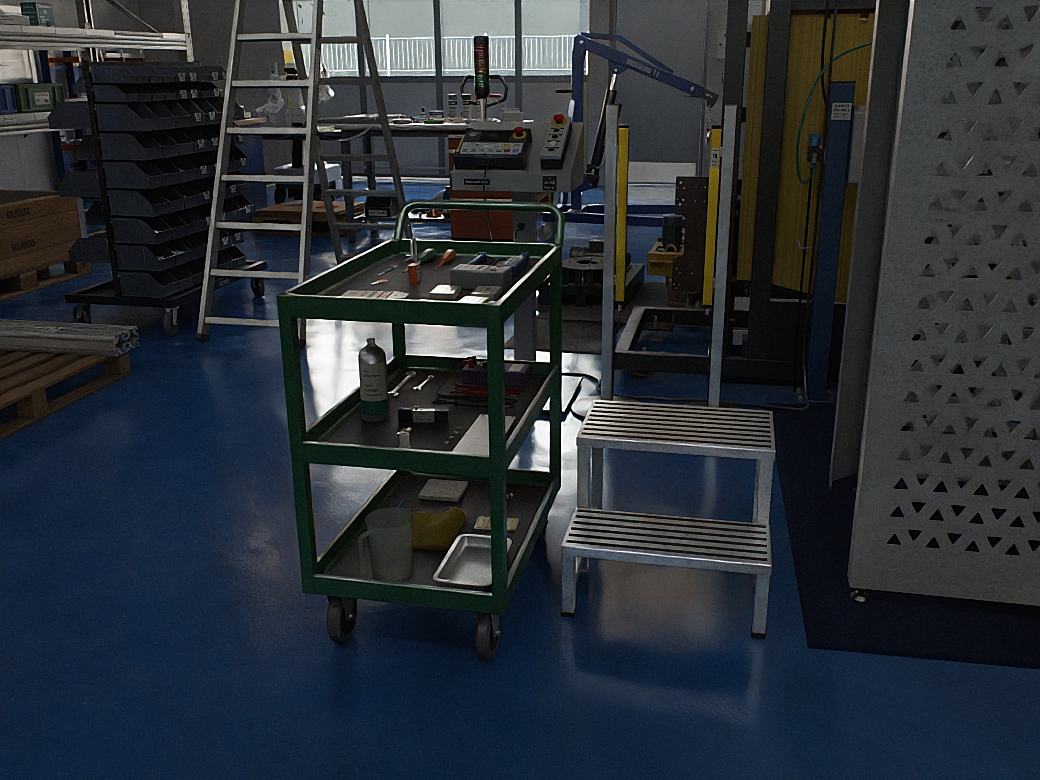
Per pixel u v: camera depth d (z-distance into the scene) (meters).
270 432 3.652
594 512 2.525
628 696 2.111
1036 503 2.277
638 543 2.362
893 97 2.749
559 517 2.949
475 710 2.069
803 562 2.668
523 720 2.037
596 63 10.582
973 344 2.197
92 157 4.939
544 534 2.808
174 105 5.022
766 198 3.849
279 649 2.291
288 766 1.908
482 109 3.882
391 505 2.645
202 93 5.256
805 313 3.855
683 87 7.195
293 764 1.913
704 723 2.023
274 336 4.953
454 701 2.099
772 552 2.728
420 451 2.054
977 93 2.038
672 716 2.045
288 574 2.629
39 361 4.120
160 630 2.372
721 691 2.126
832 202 3.672
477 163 3.639
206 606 2.476
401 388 2.569
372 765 1.909
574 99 7.387
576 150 3.666
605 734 1.992
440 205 2.665
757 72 3.773
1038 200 2.077
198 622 2.405
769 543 2.357
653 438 2.477
